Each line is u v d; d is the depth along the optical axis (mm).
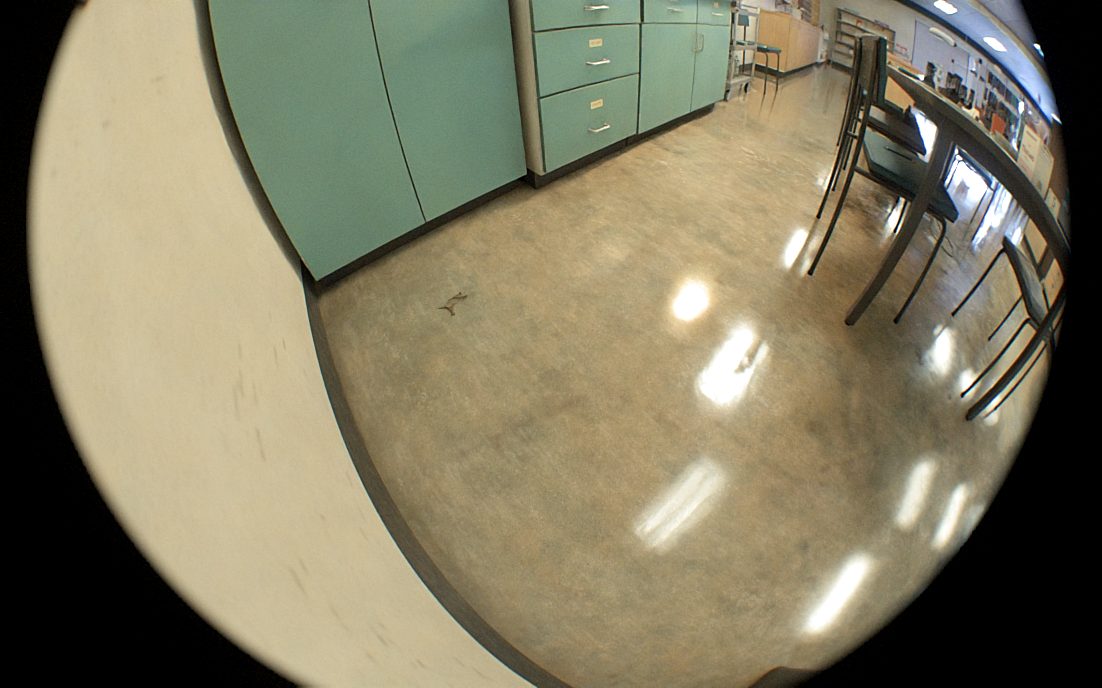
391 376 751
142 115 163
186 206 294
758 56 3390
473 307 933
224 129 548
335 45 654
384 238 1031
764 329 773
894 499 223
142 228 159
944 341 482
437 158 1036
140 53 125
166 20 183
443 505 494
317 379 591
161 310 164
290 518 181
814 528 304
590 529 451
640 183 1392
